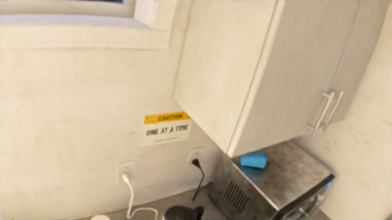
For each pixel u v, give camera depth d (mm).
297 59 504
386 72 824
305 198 824
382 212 828
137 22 666
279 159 1042
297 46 479
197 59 647
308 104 657
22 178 622
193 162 1019
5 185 595
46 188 693
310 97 642
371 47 787
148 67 687
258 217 835
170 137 885
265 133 591
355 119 980
